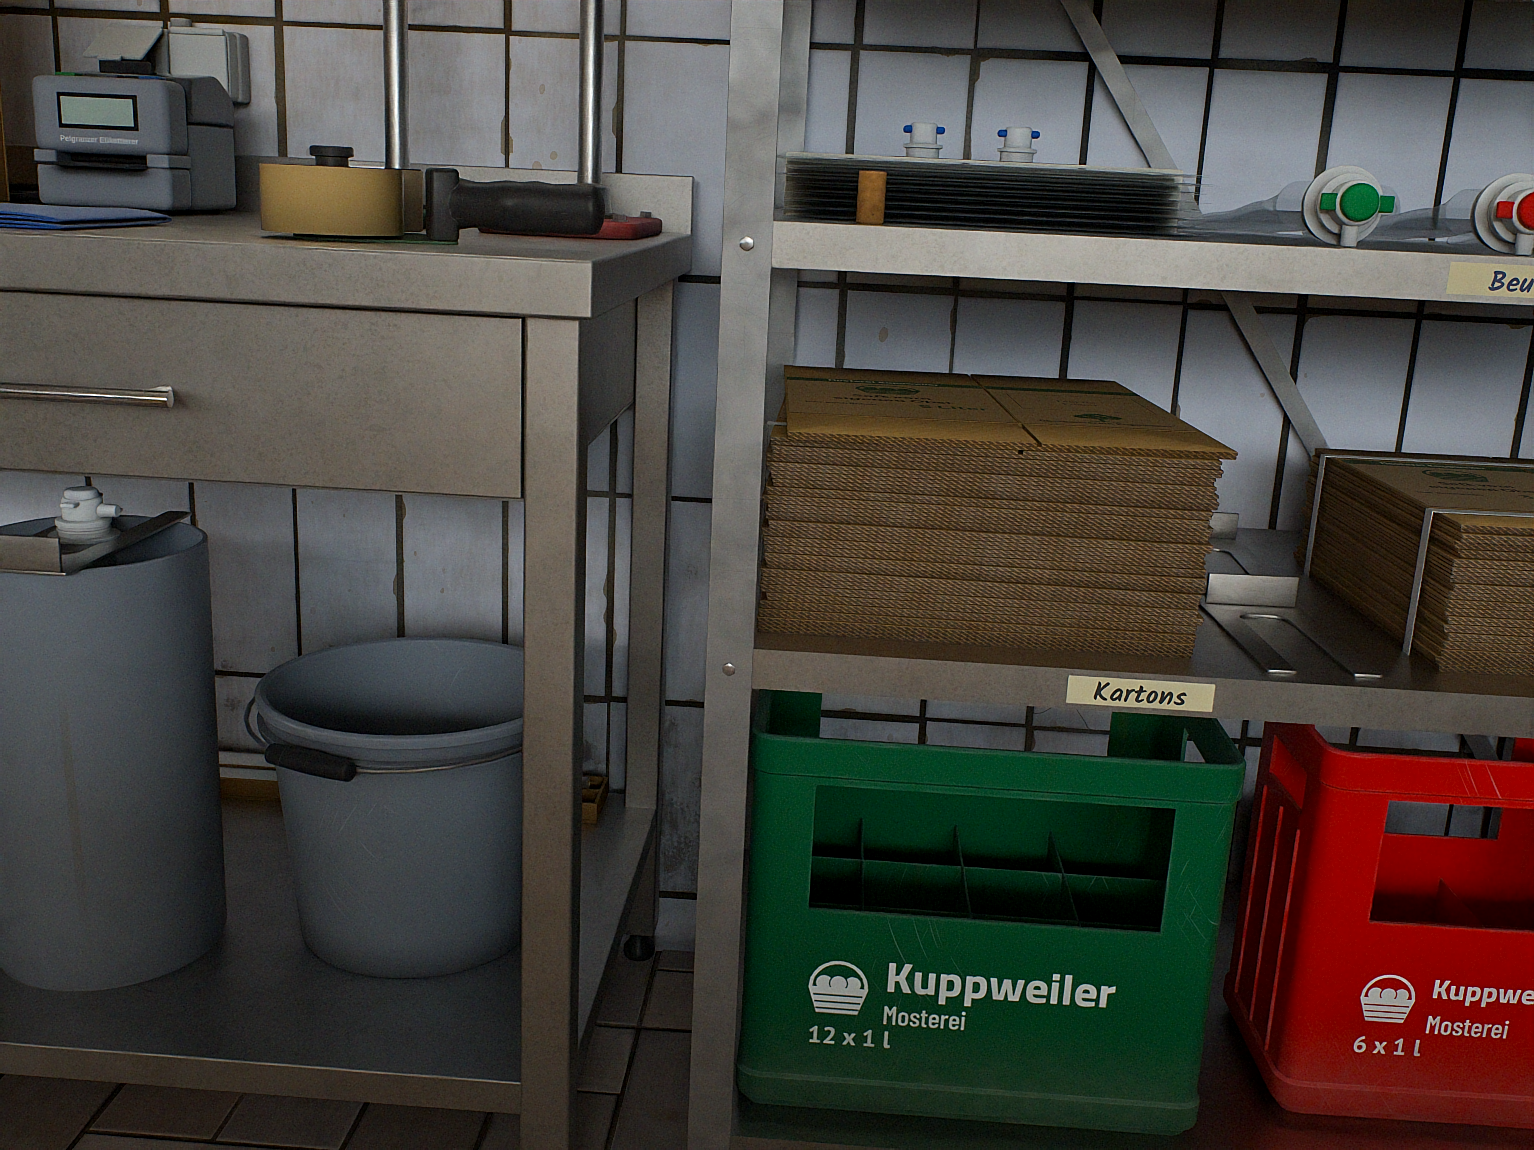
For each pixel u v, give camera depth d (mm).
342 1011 1272
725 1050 1220
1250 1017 1386
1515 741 1407
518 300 1006
